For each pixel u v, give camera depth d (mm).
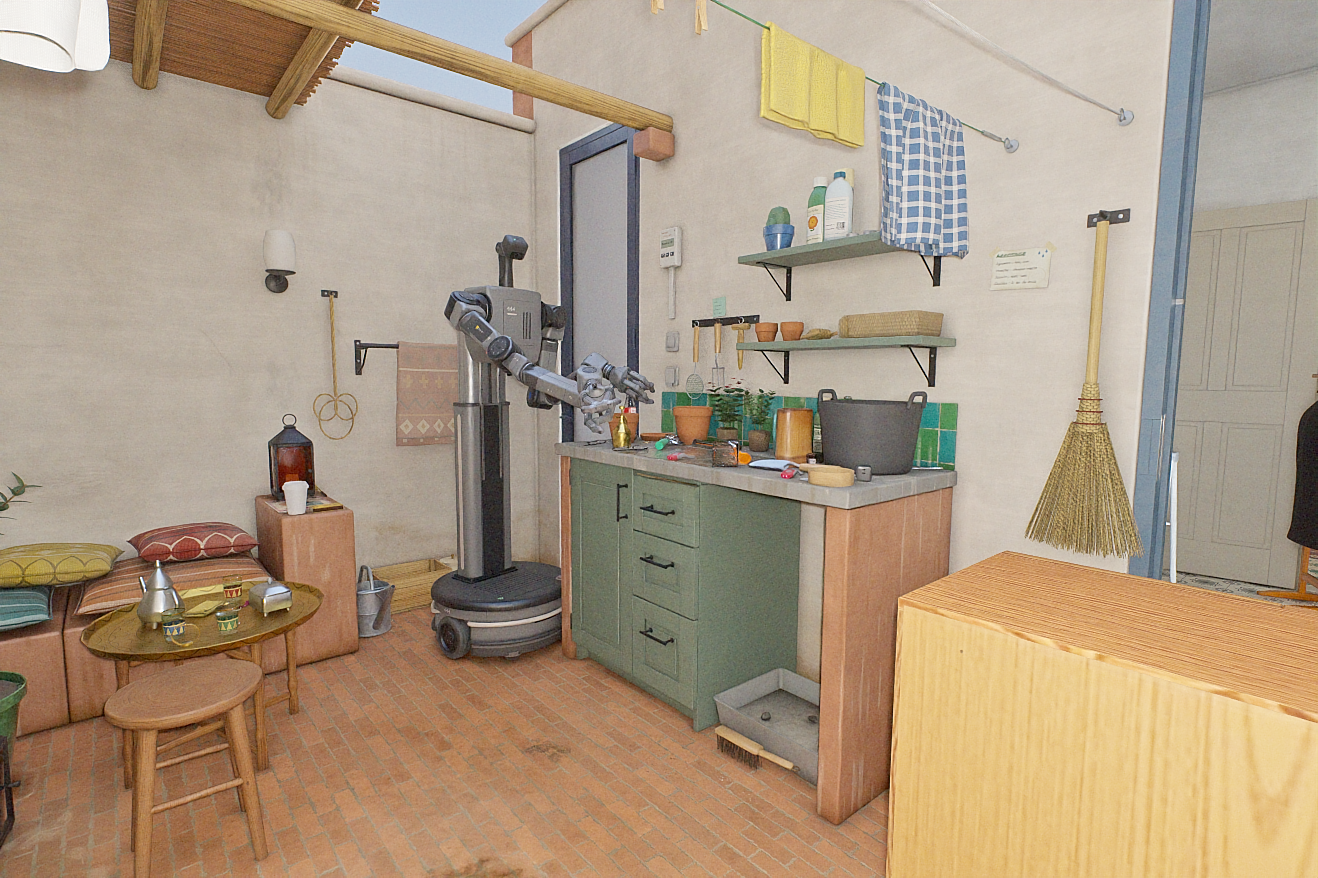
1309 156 3485
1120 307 1602
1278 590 3500
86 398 2541
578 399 1931
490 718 2196
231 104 2764
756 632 2274
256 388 2906
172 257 2677
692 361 2782
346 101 3046
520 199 3652
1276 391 3585
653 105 2877
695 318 2753
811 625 2382
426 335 3375
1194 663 778
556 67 3449
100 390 2566
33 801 1755
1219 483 3766
